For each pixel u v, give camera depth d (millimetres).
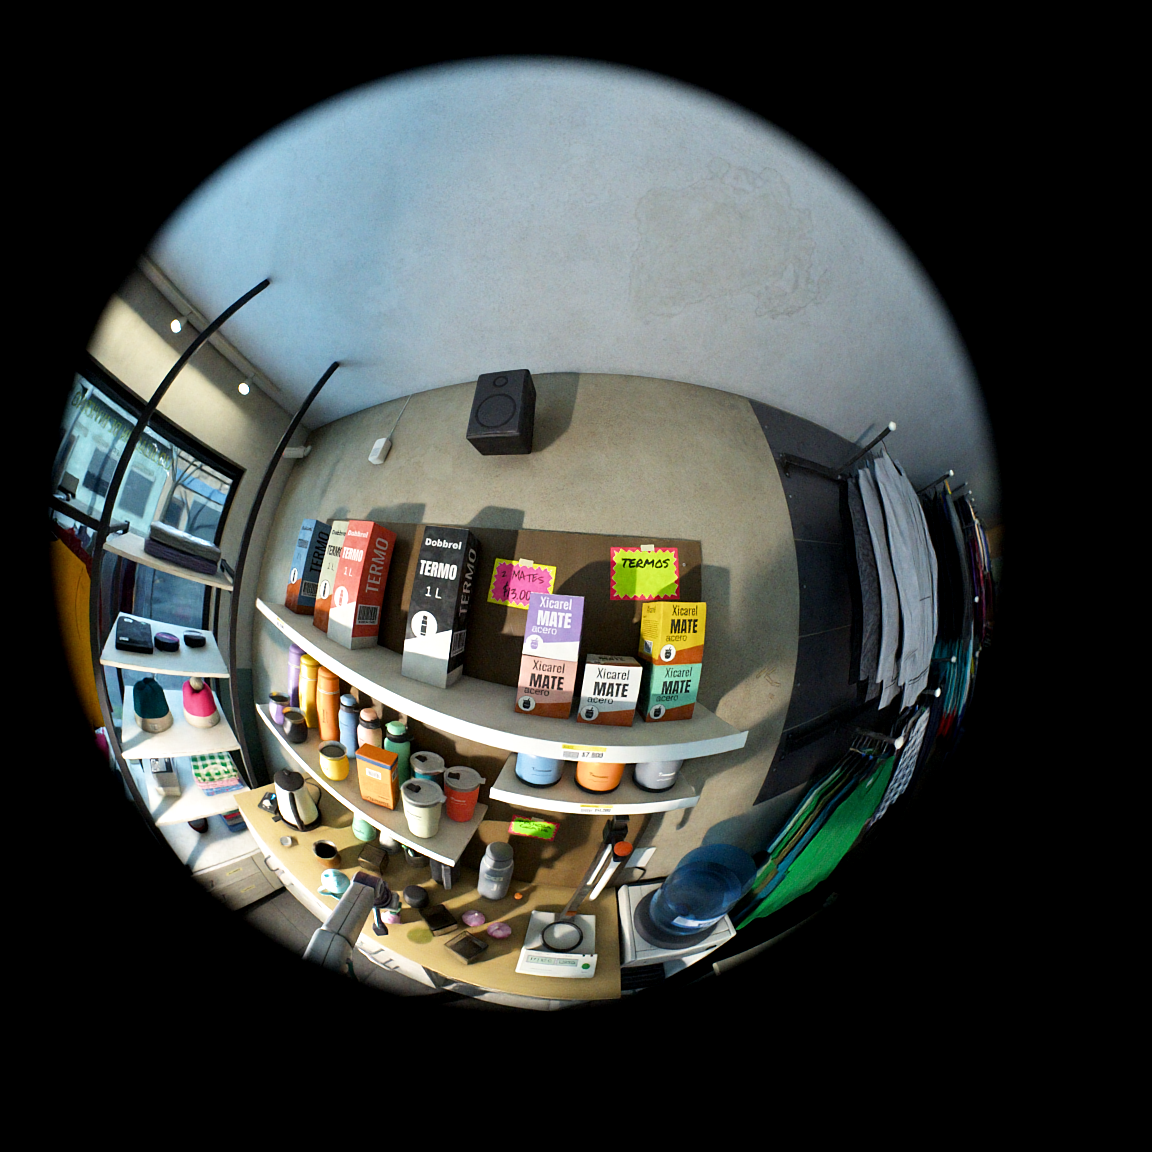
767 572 442
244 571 750
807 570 398
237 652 609
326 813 270
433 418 826
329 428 1056
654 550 522
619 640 478
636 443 630
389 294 446
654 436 627
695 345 516
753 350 422
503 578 571
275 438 883
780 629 385
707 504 536
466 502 672
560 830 317
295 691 480
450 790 322
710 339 471
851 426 363
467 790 326
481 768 423
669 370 651
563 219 245
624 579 517
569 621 386
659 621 359
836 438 453
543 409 731
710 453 576
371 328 563
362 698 531
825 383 325
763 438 550
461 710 324
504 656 514
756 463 534
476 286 463
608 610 504
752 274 196
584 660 479
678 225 174
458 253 349
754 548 471
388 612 602
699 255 232
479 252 352
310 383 759
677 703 305
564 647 374
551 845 295
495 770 417
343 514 779
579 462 644
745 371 514
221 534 634
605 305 486
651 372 686
